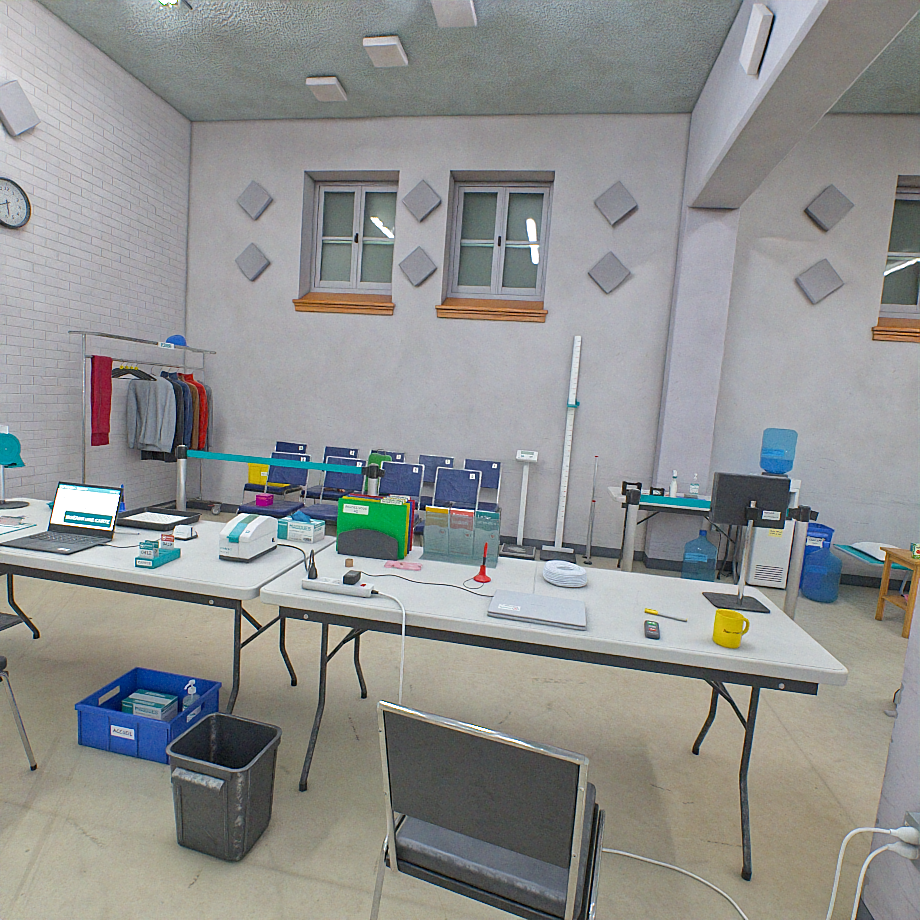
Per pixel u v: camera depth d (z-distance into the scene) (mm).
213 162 5635
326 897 1493
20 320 4039
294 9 3845
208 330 5819
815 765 2239
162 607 3342
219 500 5982
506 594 1869
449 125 5181
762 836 1829
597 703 2615
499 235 5449
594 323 5116
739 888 1615
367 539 2233
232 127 5564
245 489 5311
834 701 2784
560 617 1697
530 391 5279
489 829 989
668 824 1859
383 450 5550
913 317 4867
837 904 1577
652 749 2280
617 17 3693
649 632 1640
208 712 2183
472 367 5356
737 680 1579
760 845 1789
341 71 4569
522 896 1067
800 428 4884
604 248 5038
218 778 1536
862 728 2544
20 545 2015
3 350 3933
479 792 964
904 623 3734
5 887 1436
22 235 3988
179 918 1397
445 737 946
